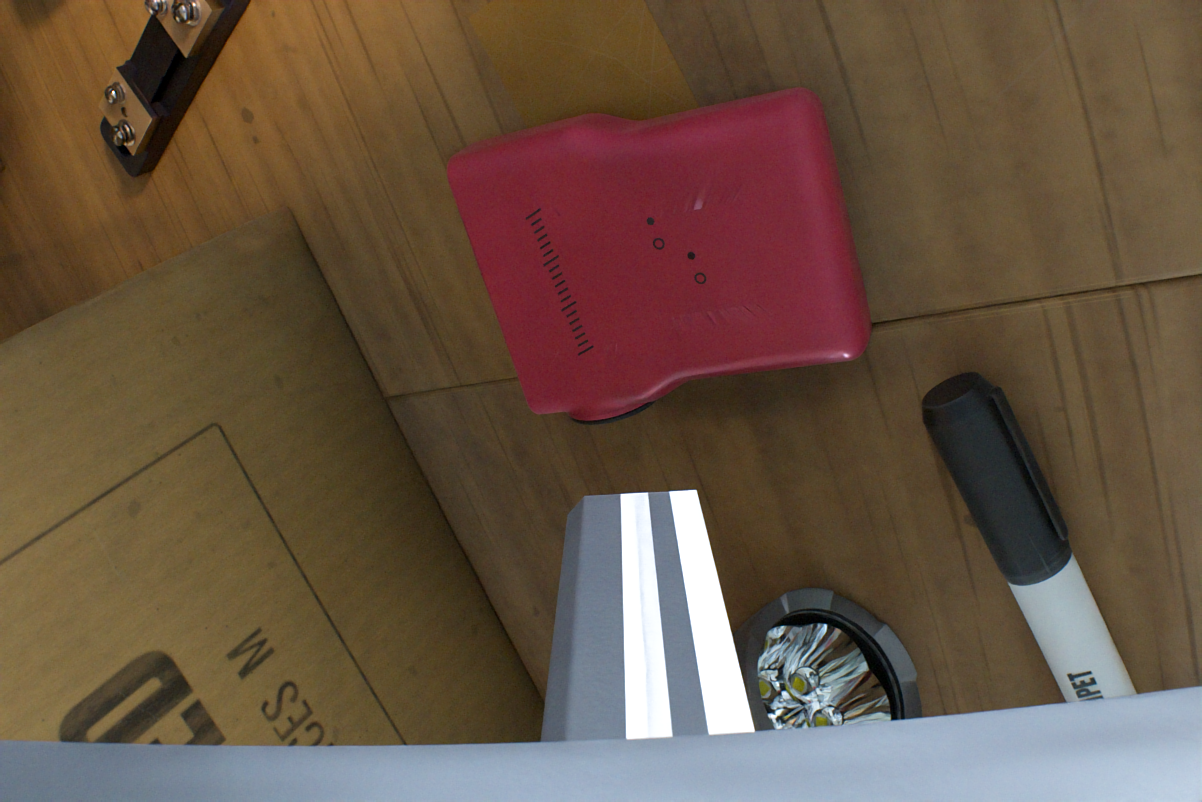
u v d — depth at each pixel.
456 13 0.246
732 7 0.207
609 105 0.235
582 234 0.214
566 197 0.211
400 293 0.306
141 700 0.250
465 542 0.349
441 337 0.305
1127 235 0.185
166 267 0.276
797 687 0.267
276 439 0.296
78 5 0.327
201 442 0.277
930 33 0.188
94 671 0.242
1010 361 0.211
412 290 0.302
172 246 0.362
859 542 0.257
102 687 0.242
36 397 0.241
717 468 0.271
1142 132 0.175
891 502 0.246
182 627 0.263
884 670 0.260
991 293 0.207
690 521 0.099
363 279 0.312
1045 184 0.190
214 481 0.278
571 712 0.065
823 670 0.269
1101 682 0.218
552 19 0.232
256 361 0.295
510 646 0.360
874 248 0.217
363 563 0.315
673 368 0.221
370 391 0.328
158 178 0.347
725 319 0.210
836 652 0.267
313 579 0.299
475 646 0.346
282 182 0.311
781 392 0.248
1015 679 0.250
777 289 0.203
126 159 0.339
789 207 0.194
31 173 0.397
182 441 0.272
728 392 0.257
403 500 0.332
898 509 0.246
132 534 0.256
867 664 0.261
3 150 0.402
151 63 0.299
